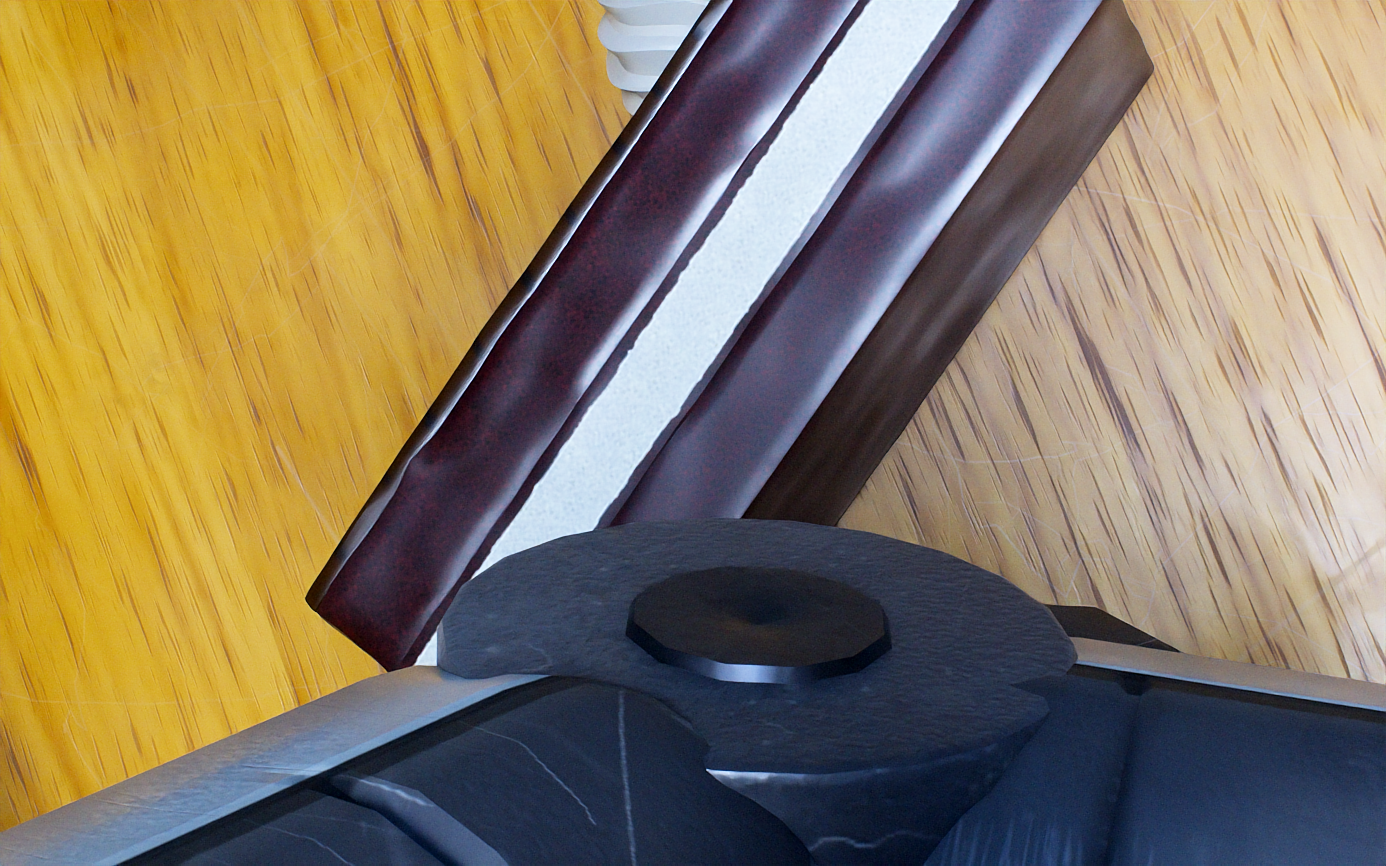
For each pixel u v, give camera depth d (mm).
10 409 409
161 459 402
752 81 329
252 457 398
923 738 89
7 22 414
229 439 399
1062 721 92
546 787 83
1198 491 364
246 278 401
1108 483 367
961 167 321
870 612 98
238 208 402
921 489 373
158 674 399
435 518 335
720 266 328
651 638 95
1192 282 366
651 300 330
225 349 401
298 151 400
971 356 373
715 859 84
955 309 355
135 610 401
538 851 80
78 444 406
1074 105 338
